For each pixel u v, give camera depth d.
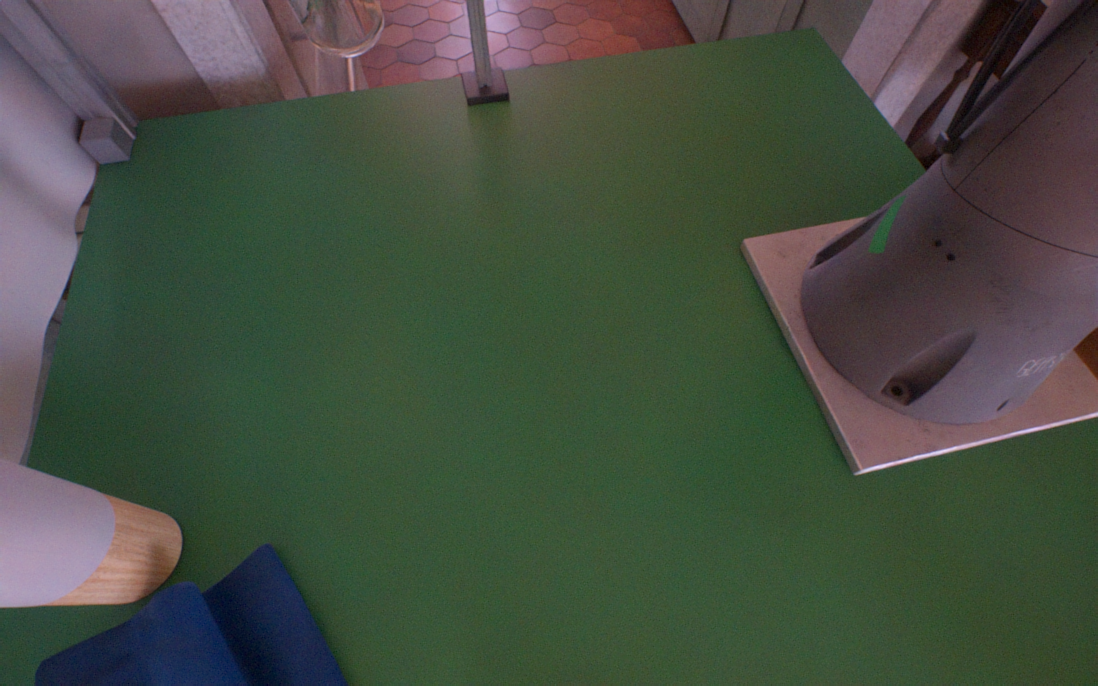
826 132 0.694
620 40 2.239
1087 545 0.451
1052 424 0.487
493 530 0.454
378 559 0.442
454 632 0.417
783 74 0.750
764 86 0.737
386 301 0.564
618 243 0.603
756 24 1.666
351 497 0.466
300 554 0.444
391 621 0.420
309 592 0.430
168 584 0.432
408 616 0.422
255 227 0.611
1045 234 0.345
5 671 0.403
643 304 0.564
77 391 0.513
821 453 0.488
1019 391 0.454
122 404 0.506
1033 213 0.346
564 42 2.230
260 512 0.460
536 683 0.401
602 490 0.470
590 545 0.448
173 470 0.477
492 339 0.543
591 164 0.663
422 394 0.513
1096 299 0.357
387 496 0.467
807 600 0.429
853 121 0.704
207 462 0.480
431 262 0.589
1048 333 0.392
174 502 0.463
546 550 0.446
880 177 0.655
